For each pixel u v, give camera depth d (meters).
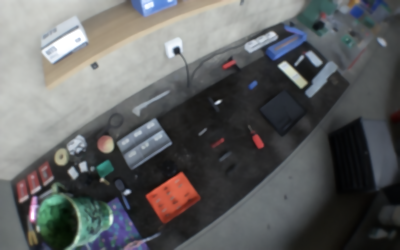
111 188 0.736
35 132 0.645
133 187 0.744
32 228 0.605
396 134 1.733
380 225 1.106
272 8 1.055
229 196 0.739
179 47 0.804
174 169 0.727
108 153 0.804
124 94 0.901
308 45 1.178
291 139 0.854
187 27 0.790
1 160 0.576
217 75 1.008
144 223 0.680
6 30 0.303
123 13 0.466
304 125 0.889
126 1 0.498
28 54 0.403
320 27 1.169
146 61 0.814
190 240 1.301
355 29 1.396
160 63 0.890
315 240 1.264
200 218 0.698
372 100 1.963
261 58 1.082
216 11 0.805
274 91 0.975
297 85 1.002
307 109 0.932
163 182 0.759
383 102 1.963
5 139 0.532
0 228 1.140
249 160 0.808
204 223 0.689
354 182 1.230
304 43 1.184
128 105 0.916
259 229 1.339
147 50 0.760
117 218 0.680
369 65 2.293
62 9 0.384
